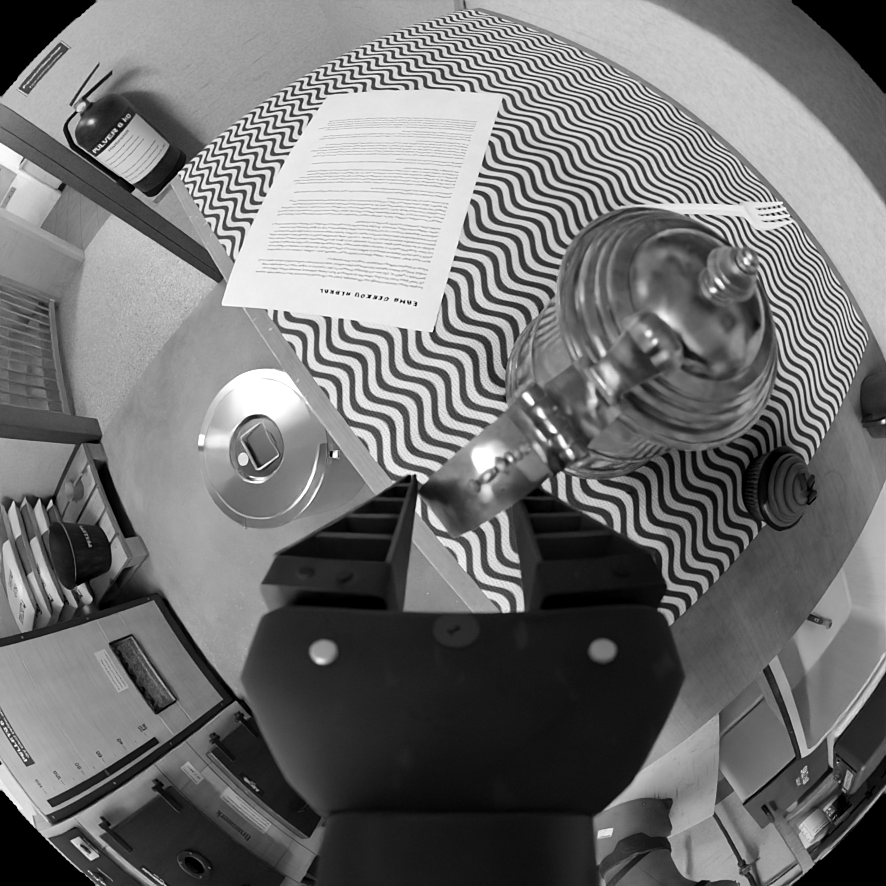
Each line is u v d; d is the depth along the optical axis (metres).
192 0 0.211
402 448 0.293
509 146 0.299
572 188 0.290
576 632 0.075
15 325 1.261
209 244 0.332
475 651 0.072
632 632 0.073
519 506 0.135
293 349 0.309
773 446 0.257
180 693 0.981
